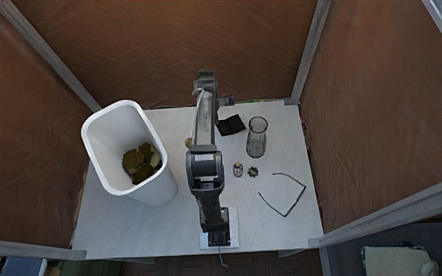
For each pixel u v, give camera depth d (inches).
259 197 38.84
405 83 17.86
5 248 25.48
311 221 36.88
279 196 38.74
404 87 18.02
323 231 36.14
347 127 26.97
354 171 26.79
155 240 36.83
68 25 30.91
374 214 20.07
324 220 36.12
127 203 39.47
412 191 17.79
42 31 31.83
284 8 30.40
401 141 18.97
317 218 37.02
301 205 37.97
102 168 29.47
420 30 15.97
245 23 32.04
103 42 33.57
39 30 31.70
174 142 43.79
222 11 30.24
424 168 16.47
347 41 25.86
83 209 39.40
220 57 36.96
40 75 33.15
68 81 37.85
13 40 29.45
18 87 30.00
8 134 27.91
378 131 21.85
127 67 37.95
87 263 54.66
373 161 23.01
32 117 31.28
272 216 37.49
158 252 36.08
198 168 23.35
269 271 65.44
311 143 40.55
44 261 54.85
